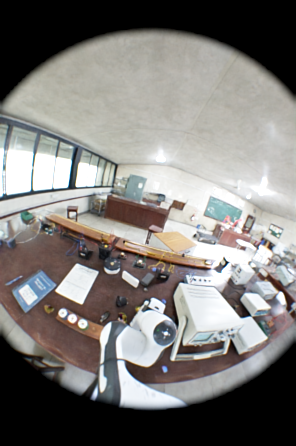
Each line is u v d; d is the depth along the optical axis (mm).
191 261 1137
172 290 729
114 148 2859
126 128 1684
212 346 290
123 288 645
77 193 2909
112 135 1957
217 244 4326
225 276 993
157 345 139
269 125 496
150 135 2006
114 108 1026
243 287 811
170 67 361
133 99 869
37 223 880
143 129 1732
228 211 5679
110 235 1212
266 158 1090
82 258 766
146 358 123
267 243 4469
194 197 5638
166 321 190
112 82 536
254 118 572
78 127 1351
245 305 540
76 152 2207
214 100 662
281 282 835
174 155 3346
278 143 612
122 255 936
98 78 436
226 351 225
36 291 319
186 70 366
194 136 1725
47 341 141
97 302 478
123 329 177
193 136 1740
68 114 890
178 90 663
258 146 981
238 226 5943
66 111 806
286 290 627
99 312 423
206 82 449
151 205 3774
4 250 347
